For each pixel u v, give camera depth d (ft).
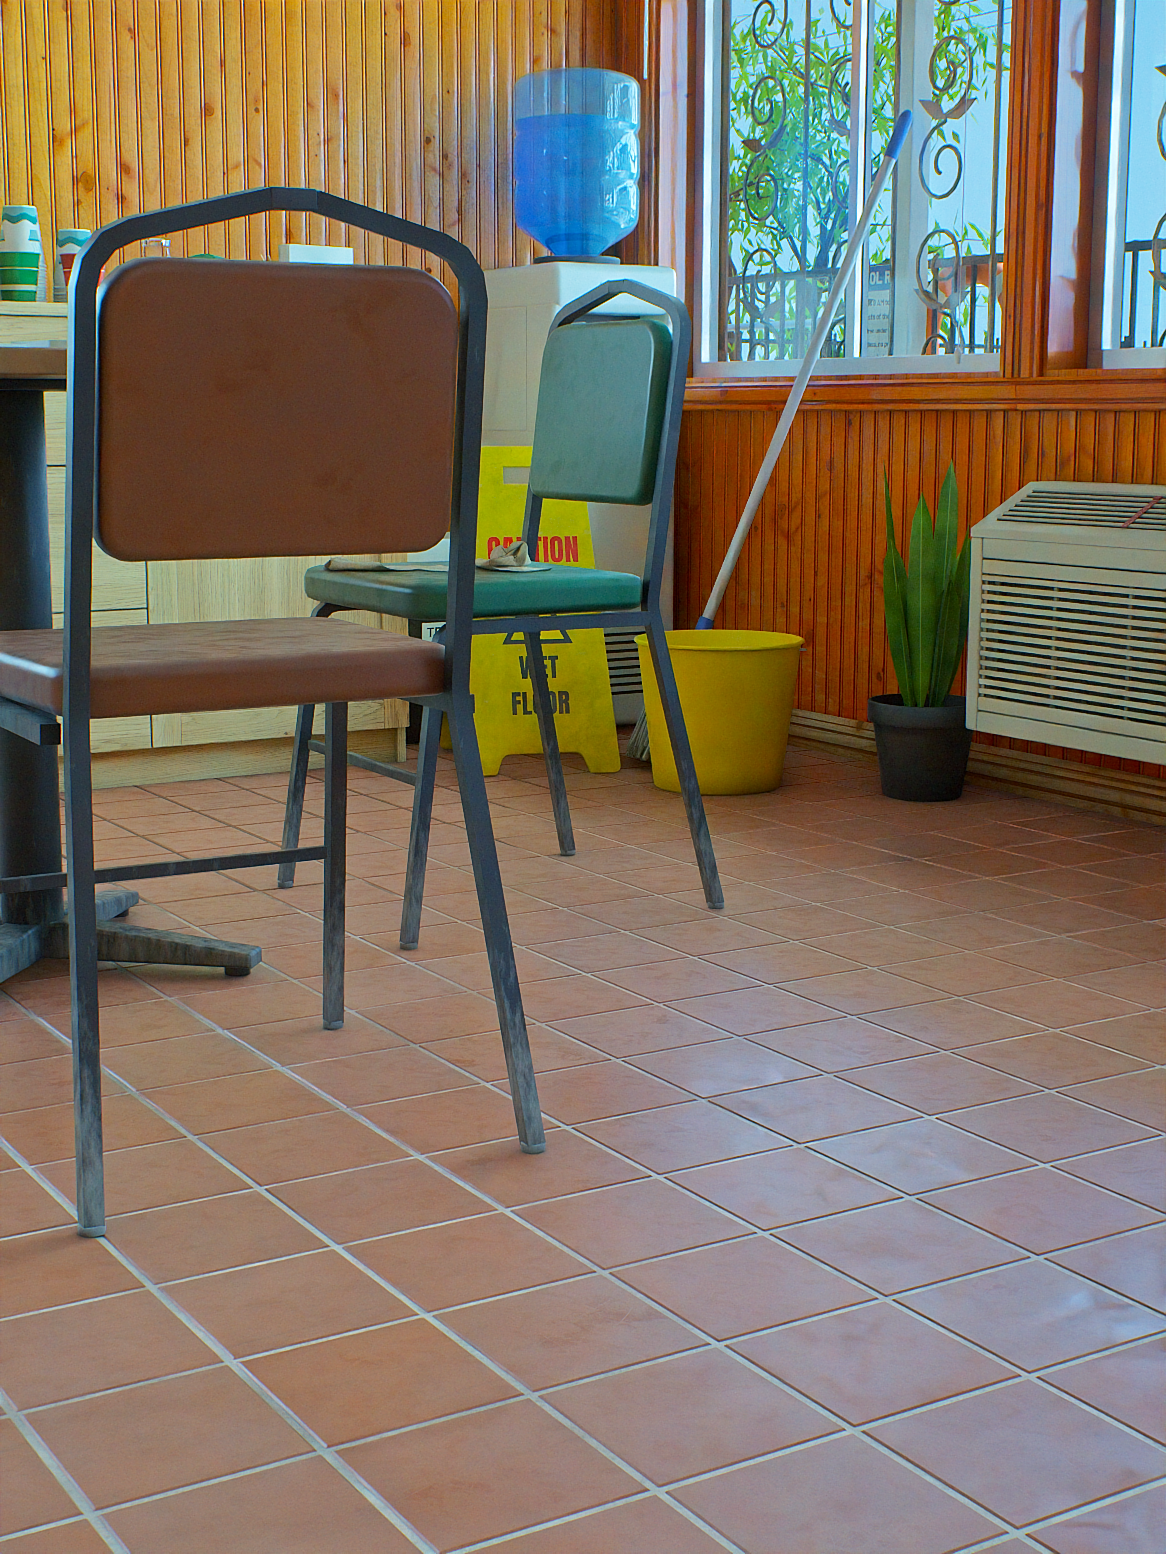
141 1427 4.767
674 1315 5.375
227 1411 4.844
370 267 6.039
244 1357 5.131
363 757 9.582
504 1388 4.961
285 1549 4.256
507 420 15.097
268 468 6.018
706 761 12.603
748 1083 7.222
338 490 6.139
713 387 14.993
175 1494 4.472
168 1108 6.951
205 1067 7.386
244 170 14.407
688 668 12.479
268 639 6.722
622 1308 5.405
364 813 12.071
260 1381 4.994
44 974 8.603
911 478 13.363
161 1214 6.032
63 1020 7.953
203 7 14.099
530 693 13.379
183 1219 5.995
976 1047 7.637
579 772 13.462
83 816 5.938
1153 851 11.065
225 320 5.844
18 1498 4.454
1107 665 11.384
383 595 9.139
